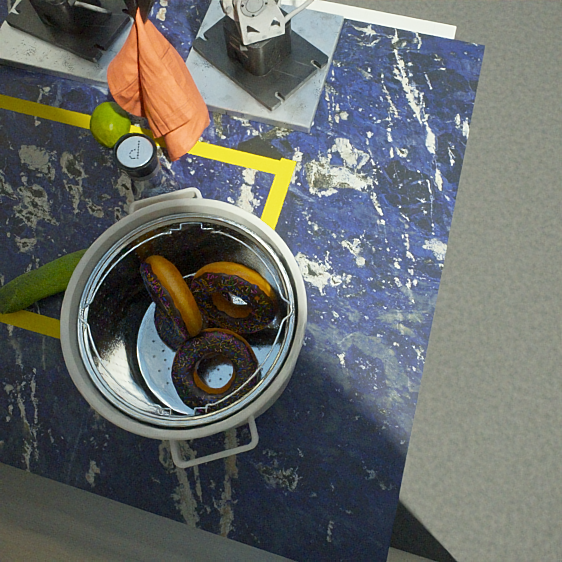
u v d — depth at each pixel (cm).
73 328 47.1
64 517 67.3
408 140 71.1
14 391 61.2
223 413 44.4
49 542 56.4
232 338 55.9
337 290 64.1
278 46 70.1
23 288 61.5
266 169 70.3
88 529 65.2
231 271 51.2
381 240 66.2
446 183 68.6
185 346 55.7
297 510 55.8
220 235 54.0
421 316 62.6
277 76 72.4
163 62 57.5
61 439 59.2
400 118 72.3
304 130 71.4
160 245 54.9
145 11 51.8
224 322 57.1
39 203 69.7
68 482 57.6
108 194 69.8
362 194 68.5
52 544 56.1
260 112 71.5
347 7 79.9
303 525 55.3
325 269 65.1
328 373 60.7
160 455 58.2
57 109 74.9
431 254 65.3
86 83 76.3
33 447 59.0
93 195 69.9
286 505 56.0
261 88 71.8
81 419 59.9
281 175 69.9
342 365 61.0
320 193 68.8
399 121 72.2
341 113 73.0
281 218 67.7
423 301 63.3
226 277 50.9
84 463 58.2
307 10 77.4
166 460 58.0
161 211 50.2
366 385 60.1
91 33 76.2
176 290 50.1
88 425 59.6
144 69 55.7
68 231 68.2
